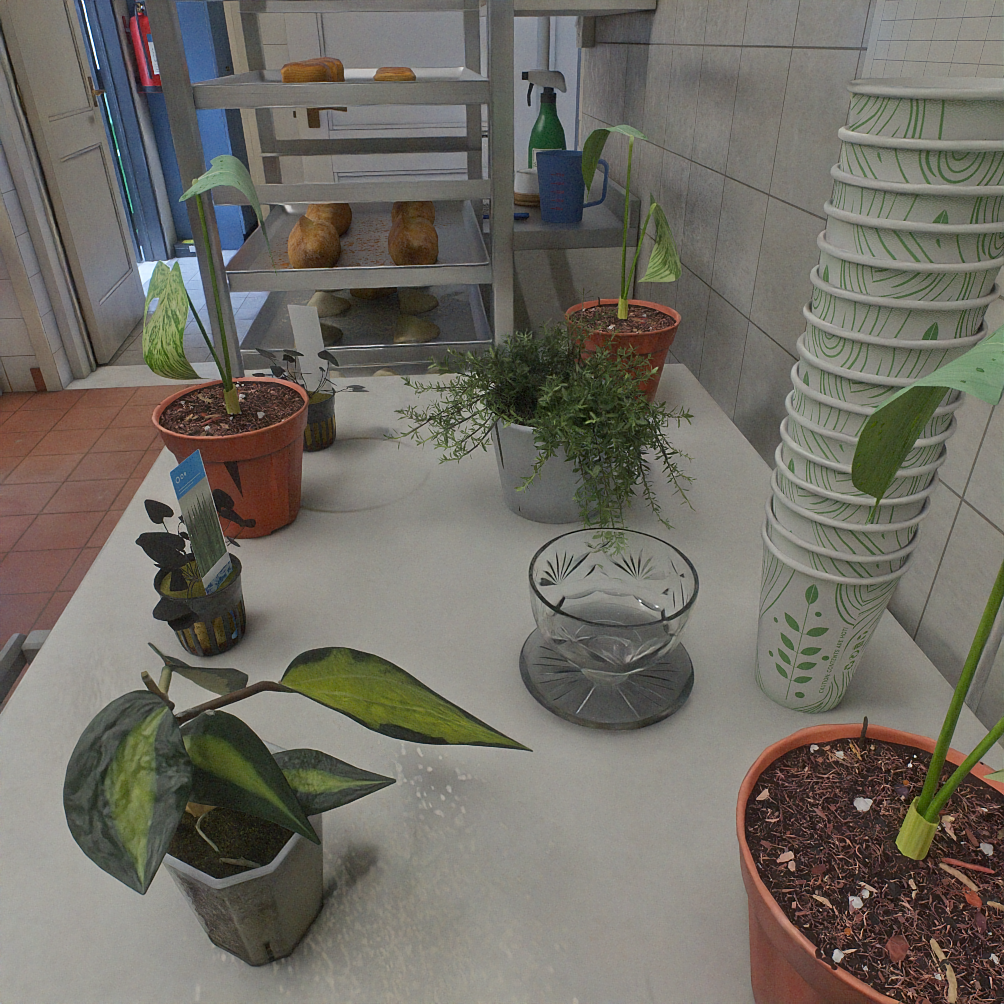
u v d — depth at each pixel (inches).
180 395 25.34
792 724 18.19
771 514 16.87
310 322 28.86
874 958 9.81
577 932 14.02
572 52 103.02
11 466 102.08
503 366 25.37
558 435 22.35
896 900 10.55
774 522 16.64
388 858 15.32
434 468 29.19
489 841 15.62
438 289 50.84
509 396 24.30
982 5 21.77
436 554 24.33
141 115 182.87
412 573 23.48
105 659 20.34
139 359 135.97
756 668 19.26
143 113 184.27
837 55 29.52
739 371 40.62
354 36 98.04
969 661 9.51
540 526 25.66
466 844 15.57
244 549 24.67
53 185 118.58
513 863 15.20
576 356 25.73
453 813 16.20
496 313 38.05
